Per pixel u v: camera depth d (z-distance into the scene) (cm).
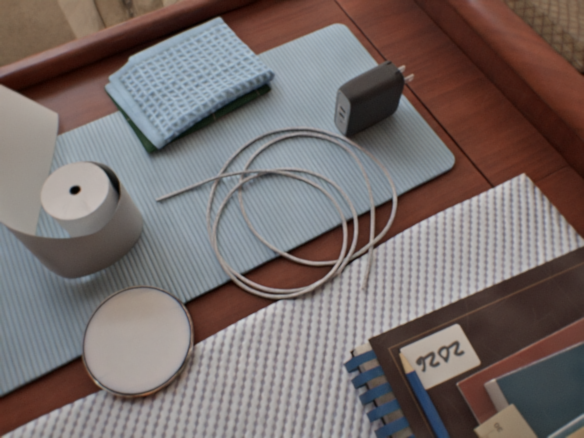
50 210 37.0
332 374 37.7
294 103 49.3
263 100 49.5
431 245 42.5
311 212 43.8
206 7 53.5
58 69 50.6
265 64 51.6
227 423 36.2
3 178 41.1
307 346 38.7
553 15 48.0
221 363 38.2
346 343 38.8
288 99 49.5
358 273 41.4
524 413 31.8
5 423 36.5
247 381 37.6
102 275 41.2
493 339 36.8
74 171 38.5
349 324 39.5
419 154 46.4
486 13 46.8
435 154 46.4
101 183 38.0
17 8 120.5
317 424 36.2
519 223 43.4
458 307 37.9
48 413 36.8
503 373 35.2
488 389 34.2
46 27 127.9
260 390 37.3
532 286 38.6
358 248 42.7
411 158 46.2
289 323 39.5
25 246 38.7
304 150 46.7
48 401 37.2
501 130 48.2
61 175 38.4
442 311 37.8
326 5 56.2
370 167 45.8
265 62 51.7
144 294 39.5
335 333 39.2
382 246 42.5
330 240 43.0
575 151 45.4
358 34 54.1
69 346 38.6
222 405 36.8
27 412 36.9
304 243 42.9
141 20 51.9
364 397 35.1
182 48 51.6
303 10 55.9
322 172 45.6
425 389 35.2
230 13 55.7
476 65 52.2
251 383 37.5
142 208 44.0
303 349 38.6
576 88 42.1
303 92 49.9
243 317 40.0
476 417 34.1
